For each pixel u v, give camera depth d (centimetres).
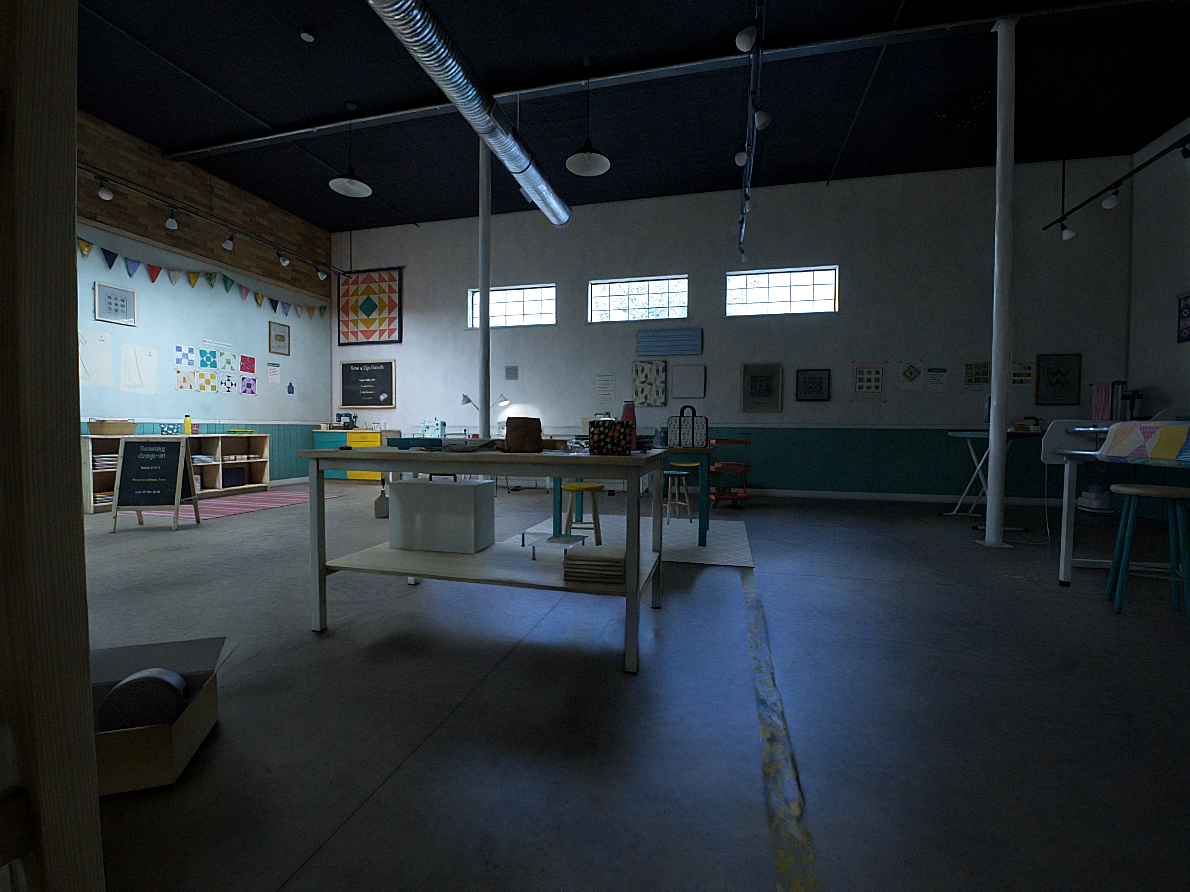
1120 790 121.8
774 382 678.5
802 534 434.7
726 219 687.2
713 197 690.3
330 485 772.7
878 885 96.9
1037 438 605.8
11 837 32.8
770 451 683.3
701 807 118.2
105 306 531.6
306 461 804.0
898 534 436.2
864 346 650.8
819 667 189.4
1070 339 594.3
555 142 573.8
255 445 699.7
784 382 676.5
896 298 639.4
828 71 452.3
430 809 116.7
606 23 401.5
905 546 390.5
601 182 667.6
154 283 580.0
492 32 411.3
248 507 550.5
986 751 138.3
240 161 612.5
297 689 169.8
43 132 33.0
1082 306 589.9
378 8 285.1
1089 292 587.6
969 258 617.5
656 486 249.5
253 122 533.0
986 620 236.3
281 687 170.9
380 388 829.1
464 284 786.8
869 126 534.3
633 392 724.0
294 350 778.1
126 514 498.2
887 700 165.7
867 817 114.7
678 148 584.0
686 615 242.9
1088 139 545.0
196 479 602.1
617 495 684.9
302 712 156.0
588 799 120.6
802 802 119.6
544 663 191.8
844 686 175.1
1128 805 116.6
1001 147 383.3
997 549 380.7
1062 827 110.5
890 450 646.8
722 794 122.5
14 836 32.9
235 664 186.8
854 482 658.7
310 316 803.4
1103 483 590.3
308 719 152.3
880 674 183.7
